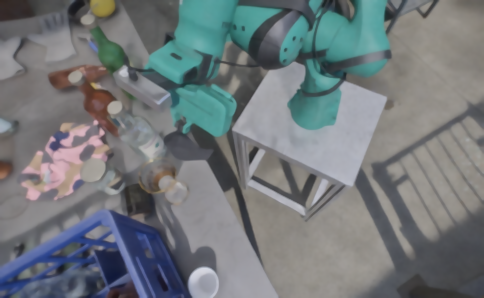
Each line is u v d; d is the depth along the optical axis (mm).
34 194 776
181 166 810
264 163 1708
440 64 2033
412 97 1907
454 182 1636
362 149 895
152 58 412
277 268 1447
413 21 2234
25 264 467
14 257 709
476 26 2186
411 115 1844
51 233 731
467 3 2298
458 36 2150
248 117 956
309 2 411
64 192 770
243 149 1060
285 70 1045
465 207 1571
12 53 1004
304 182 1650
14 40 1021
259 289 667
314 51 644
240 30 442
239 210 1582
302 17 415
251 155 1733
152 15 2308
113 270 615
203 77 450
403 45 2120
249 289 667
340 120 944
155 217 746
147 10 2337
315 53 646
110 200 769
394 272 1429
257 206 1590
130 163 817
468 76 1979
